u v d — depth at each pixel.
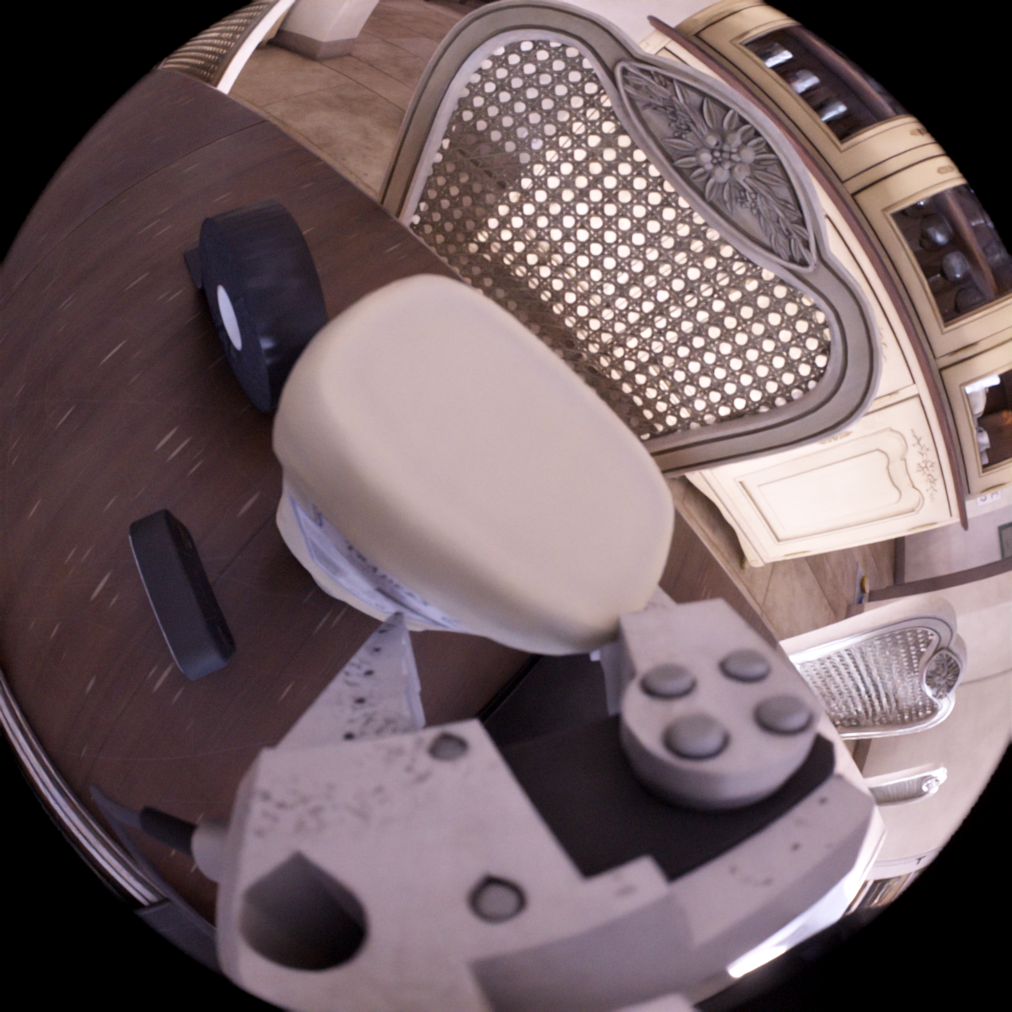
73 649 0.109
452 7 1.988
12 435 0.102
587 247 0.302
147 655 0.130
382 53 1.347
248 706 0.147
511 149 1.278
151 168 0.152
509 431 0.063
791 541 1.325
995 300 0.405
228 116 0.184
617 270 0.304
